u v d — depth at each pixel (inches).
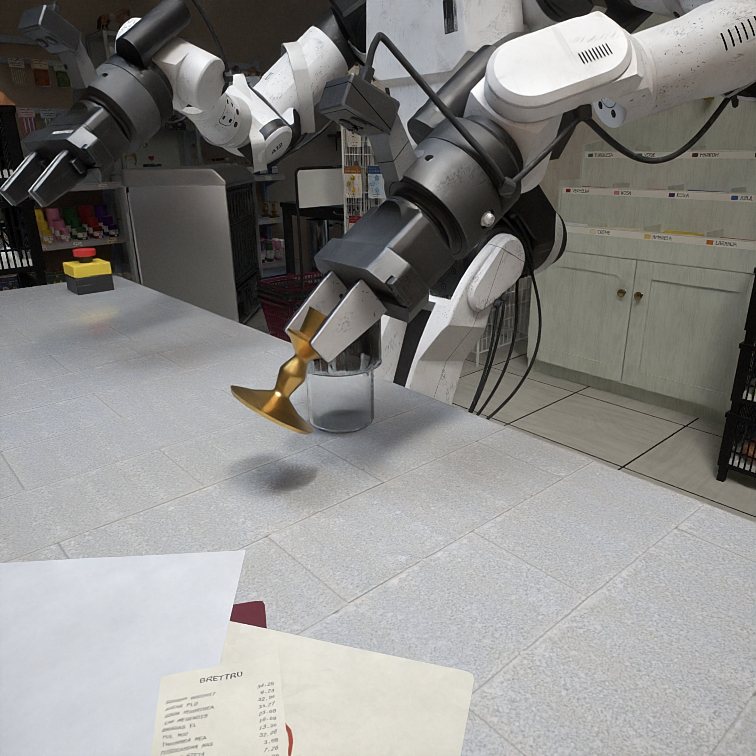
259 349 32.95
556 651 13.01
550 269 112.71
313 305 19.27
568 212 114.17
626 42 18.05
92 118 26.04
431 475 20.05
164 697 11.94
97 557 16.28
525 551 16.23
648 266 98.74
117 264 179.01
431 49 32.82
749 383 76.19
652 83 19.15
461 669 12.60
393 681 12.32
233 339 34.77
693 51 19.11
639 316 101.89
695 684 12.16
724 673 12.40
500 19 30.59
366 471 20.37
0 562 16.14
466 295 37.17
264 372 29.55
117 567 15.83
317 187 118.48
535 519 17.60
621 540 16.61
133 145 28.74
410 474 20.13
